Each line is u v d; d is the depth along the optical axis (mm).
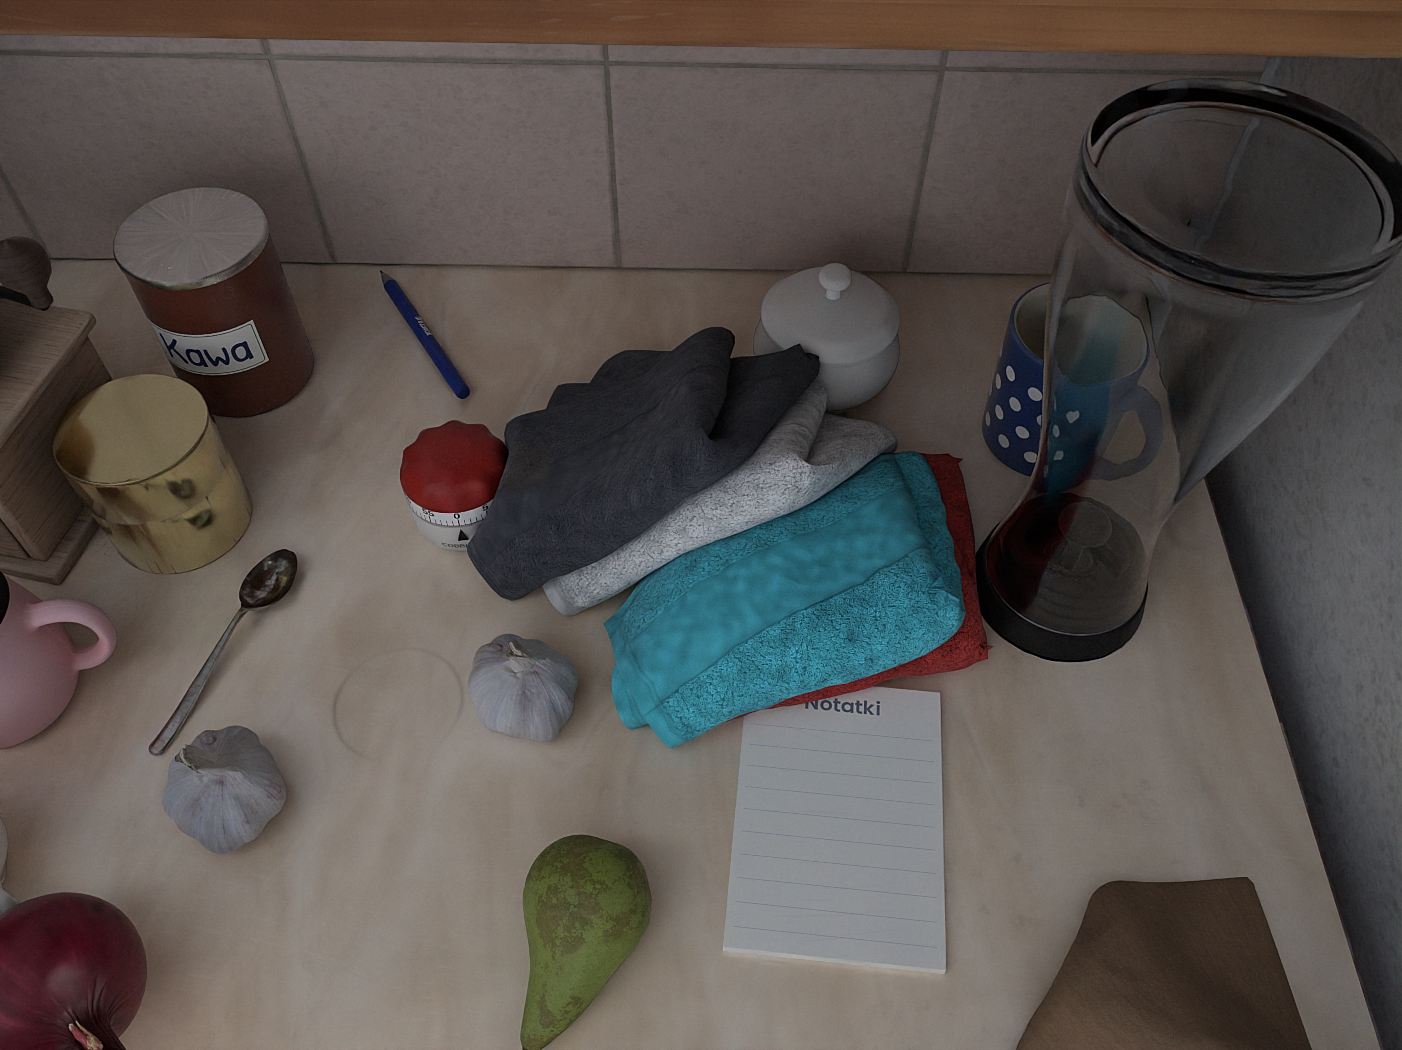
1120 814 599
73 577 679
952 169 768
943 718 630
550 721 594
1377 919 594
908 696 631
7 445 623
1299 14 264
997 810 599
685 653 599
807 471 603
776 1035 534
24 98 734
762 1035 534
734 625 598
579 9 265
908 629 587
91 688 636
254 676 641
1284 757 619
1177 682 645
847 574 606
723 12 265
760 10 265
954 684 643
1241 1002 526
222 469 660
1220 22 265
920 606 589
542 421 680
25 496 643
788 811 592
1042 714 632
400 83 722
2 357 639
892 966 549
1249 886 575
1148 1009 494
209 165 772
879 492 634
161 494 628
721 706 595
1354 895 615
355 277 833
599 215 801
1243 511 749
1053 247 819
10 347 643
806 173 771
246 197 703
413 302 819
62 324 654
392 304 817
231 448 738
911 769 606
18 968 476
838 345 695
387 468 729
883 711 626
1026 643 650
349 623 662
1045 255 824
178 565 674
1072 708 635
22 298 569
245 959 551
